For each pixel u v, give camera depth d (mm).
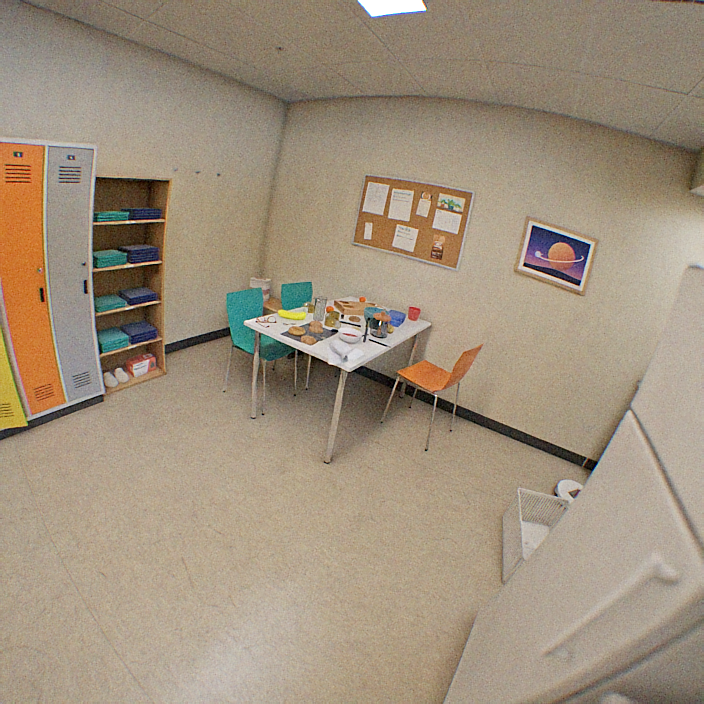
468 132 2205
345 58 1799
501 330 2515
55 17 1015
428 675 878
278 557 1348
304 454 2099
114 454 1635
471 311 2612
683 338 506
